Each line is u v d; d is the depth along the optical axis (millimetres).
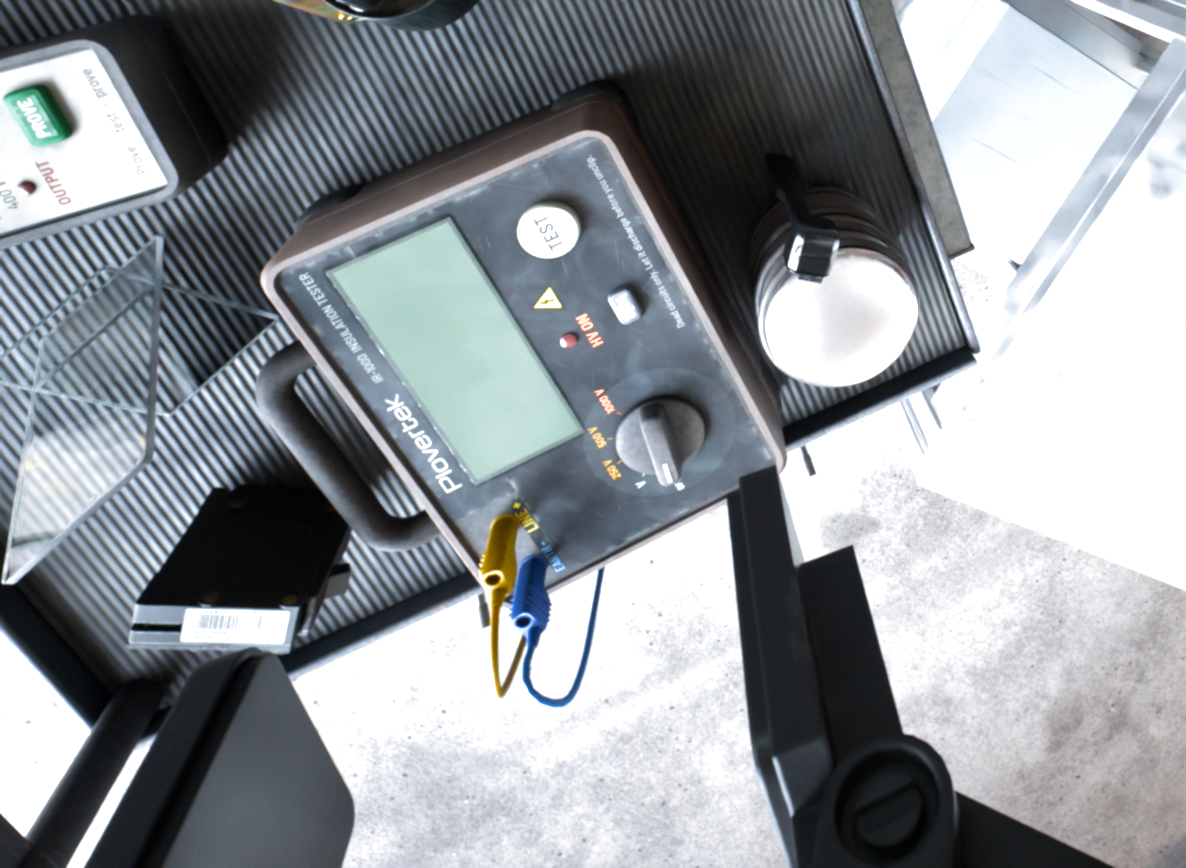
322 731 1424
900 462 1588
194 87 401
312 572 418
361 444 467
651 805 1630
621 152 397
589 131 390
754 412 446
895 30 530
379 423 400
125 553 449
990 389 668
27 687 1287
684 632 1557
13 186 361
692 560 1526
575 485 432
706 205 484
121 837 86
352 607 487
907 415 733
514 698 1501
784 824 85
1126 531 739
